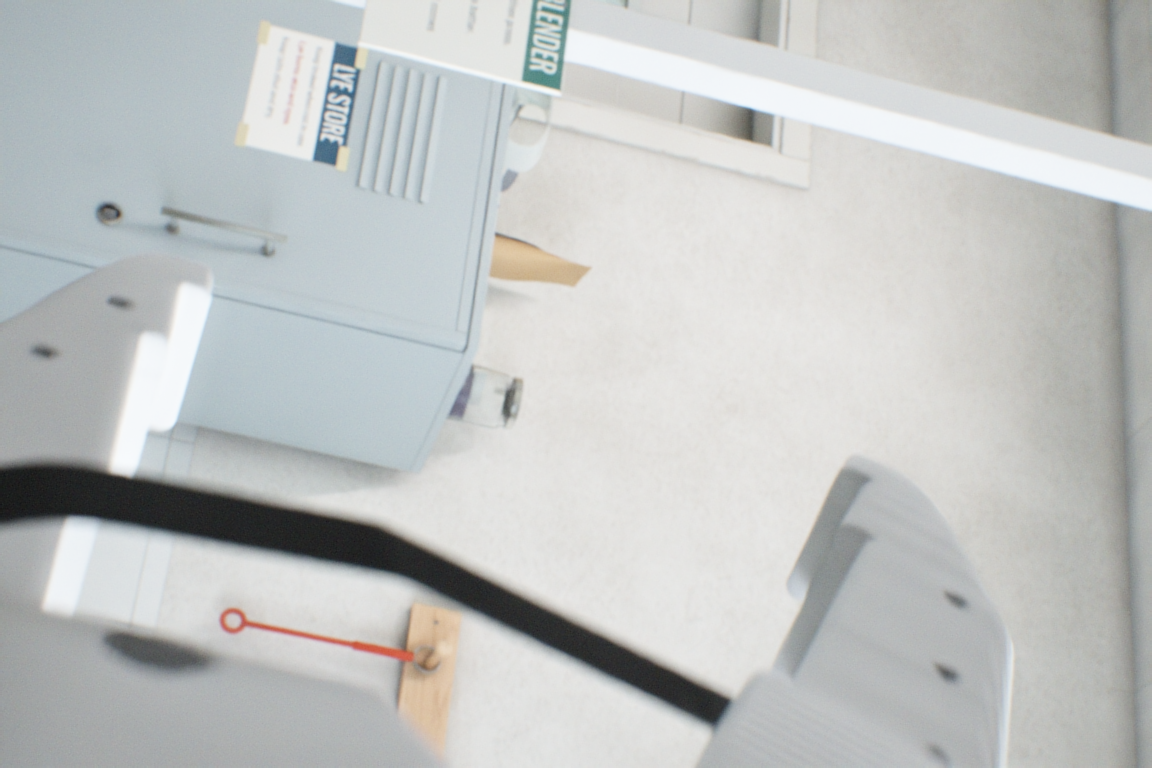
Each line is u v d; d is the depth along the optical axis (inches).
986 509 138.52
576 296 137.80
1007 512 138.85
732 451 135.44
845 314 142.85
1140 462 141.02
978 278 147.32
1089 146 73.97
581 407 133.99
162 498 3.53
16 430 4.68
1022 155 73.48
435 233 117.15
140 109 115.83
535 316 136.25
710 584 130.54
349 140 118.52
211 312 113.98
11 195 111.26
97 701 3.09
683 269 141.04
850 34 154.75
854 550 5.69
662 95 154.21
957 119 72.93
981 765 4.81
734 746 3.54
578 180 142.17
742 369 138.57
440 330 114.28
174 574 121.64
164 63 117.65
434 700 121.40
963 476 139.25
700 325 139.31
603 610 127.78
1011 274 148.27
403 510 127.36
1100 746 132.50
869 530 5.67
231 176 115.38
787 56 72.22
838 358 141.01
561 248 139.24
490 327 134.97
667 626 128.42
